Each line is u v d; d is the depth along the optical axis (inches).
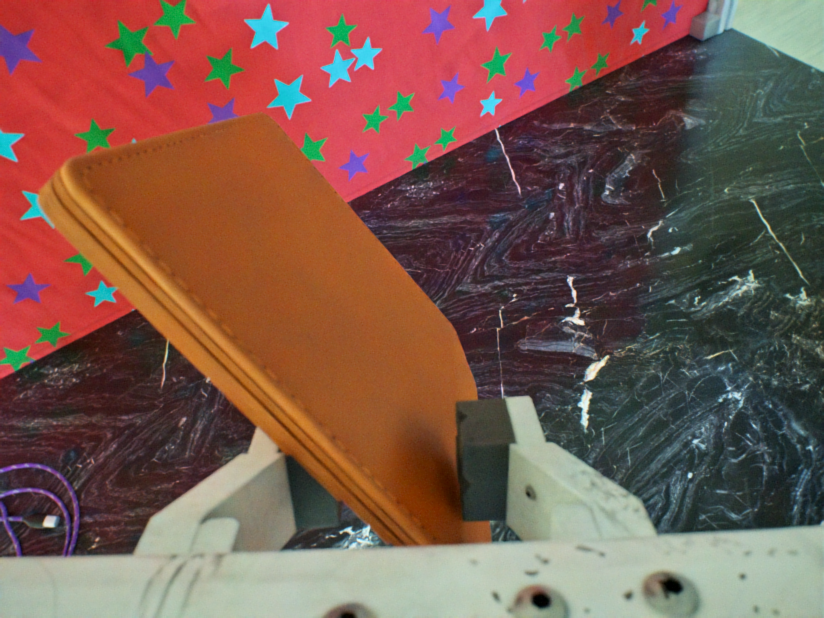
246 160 5.71
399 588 2.85
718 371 22.72
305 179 6.86
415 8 25.92
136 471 22.98
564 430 22.03
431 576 2.91
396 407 5.01
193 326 3.58
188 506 3.81
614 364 23.42
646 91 33.41
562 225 28.07
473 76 29.88
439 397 6.01
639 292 25.31
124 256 3.45
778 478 20.09
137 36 20.96
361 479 3.92
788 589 2.78
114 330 27.36
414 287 7.78
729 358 22.99
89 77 20.96
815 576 2.83
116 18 20.26
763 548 3.01
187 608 2.78
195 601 2.81
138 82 21.93
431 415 5.53
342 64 25.79
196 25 21.76
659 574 2.82
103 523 21.86
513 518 4.56
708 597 2.76
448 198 30.01
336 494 3.98
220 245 4.28
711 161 29.52
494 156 31.52
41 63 19.91
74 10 19.47
